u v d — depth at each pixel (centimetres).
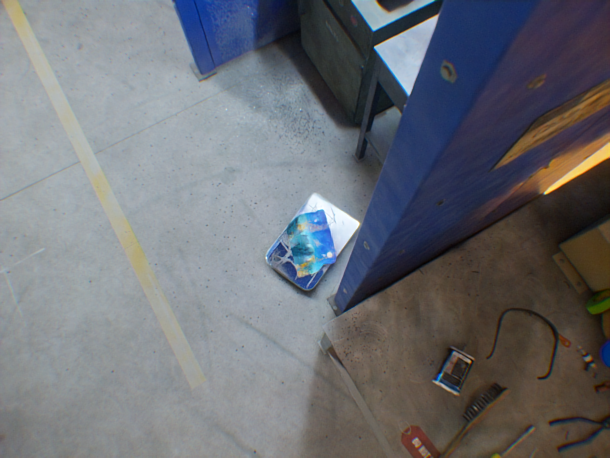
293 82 262.9
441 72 47.8
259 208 243.2
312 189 246.3
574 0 37.3
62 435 213.8
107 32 270.2
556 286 145.1
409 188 72.6
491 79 43.4
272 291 232.0
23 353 223.0
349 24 197.7
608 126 136.8
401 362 138.7
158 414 216.5
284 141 253.4
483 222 207.2
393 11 183.0
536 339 140.8
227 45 253.2
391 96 173.8
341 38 208.0
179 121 255.8
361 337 140.5
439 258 147.1
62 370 221.2
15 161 248.7
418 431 133.6
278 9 249.7
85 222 240.3
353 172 249.1
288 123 256.2
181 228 240.0
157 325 227.1
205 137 253.5
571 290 144.8
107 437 213.8
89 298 230.2
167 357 223.2
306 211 240.2
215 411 217.1
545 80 57.5
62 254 235.8
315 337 226.4
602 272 135.3
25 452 211.8
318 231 236.7
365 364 138.4
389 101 248.5
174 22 272.5
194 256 236.2
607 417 134.4
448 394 136.5
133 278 233.0
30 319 227.2
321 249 233.5
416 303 143.3
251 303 230.4
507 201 178.2
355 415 217.3
